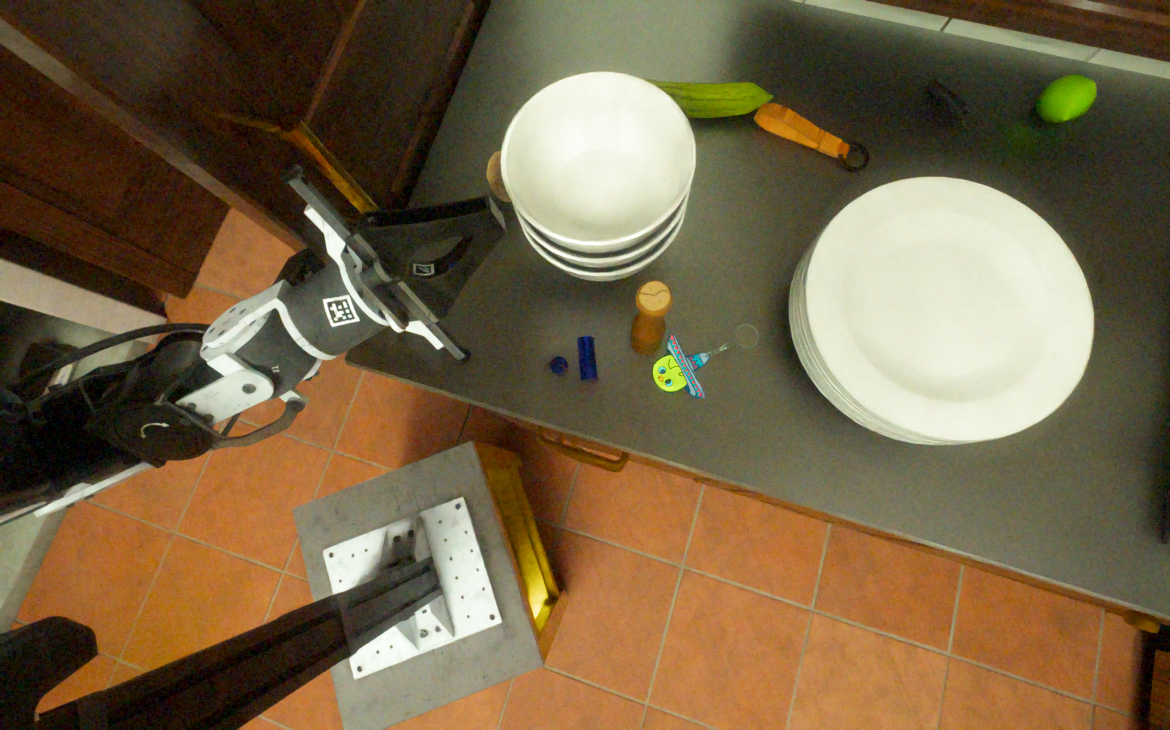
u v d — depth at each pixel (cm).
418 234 35.8
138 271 136.7
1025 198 56.9
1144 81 59.1
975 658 123.9
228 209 158.9
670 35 63.4
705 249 57.4
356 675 85.0
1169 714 6.8
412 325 40.8
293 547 137.3
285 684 46.3
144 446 39.6
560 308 56.8
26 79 104.5
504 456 116.8
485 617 85.9
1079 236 55.7
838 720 122.6
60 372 141.0
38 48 25.6
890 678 123.8
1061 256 48.7
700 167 59.5
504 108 62.4
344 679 85.9
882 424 47.3
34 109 107.1
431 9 54.9
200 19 32.1
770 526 132.3
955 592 127.1
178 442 39.7
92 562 138.5
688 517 133.7
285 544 137.1
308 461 141.4
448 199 60.2
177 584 136.3
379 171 54.1
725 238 57.6
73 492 42.7
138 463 42.1
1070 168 57.4
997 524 50.1
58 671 27.7
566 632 129.4
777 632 127.1
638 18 64.2
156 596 135.9
